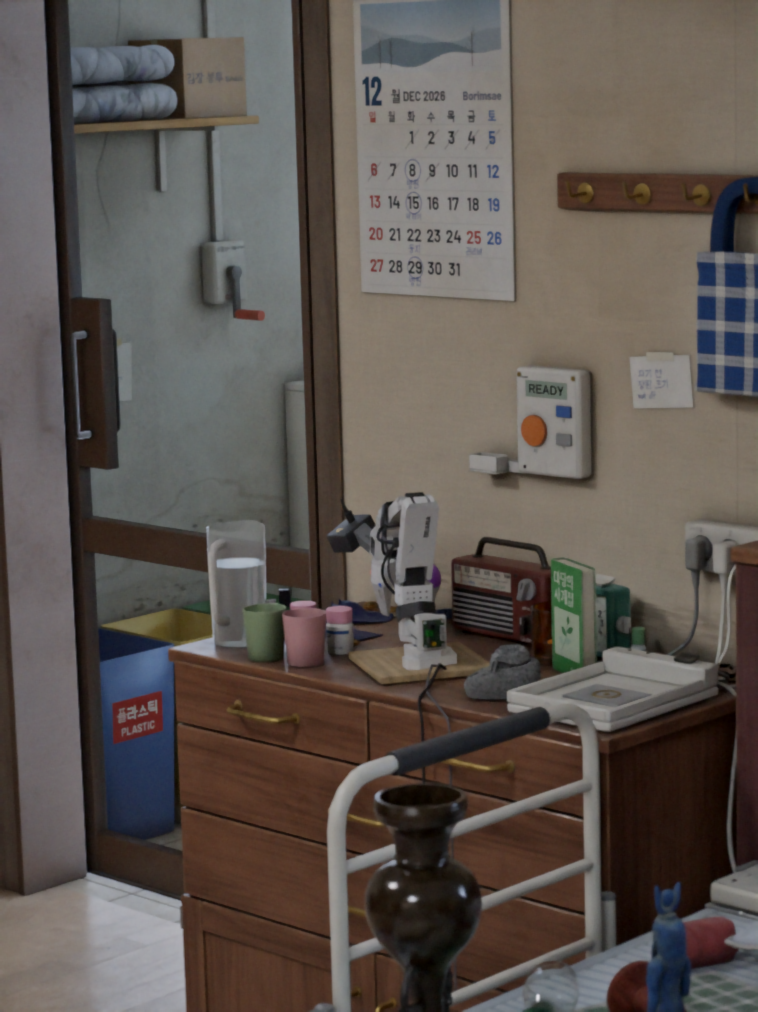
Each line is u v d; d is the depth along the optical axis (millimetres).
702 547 3849
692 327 3873
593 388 4023
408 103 4201
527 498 4151
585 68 3944
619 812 3549
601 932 3468
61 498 5203
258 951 4061
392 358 4316
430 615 3866
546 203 4036
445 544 4292
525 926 3643
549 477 4112
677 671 3697
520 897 3649
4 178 5021
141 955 4870
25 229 5070
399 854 2810
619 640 3940
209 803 4083
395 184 4247
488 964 3704
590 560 4078
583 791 3417
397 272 4273
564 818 3562
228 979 4122
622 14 3880
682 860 3666
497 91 4066
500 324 4138
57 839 5285
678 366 3899
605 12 3902
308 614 4000
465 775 3682
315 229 4388
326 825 3901
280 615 3992
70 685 5269
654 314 3919
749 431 3827
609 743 3498
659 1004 2701
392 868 2814
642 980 2919
